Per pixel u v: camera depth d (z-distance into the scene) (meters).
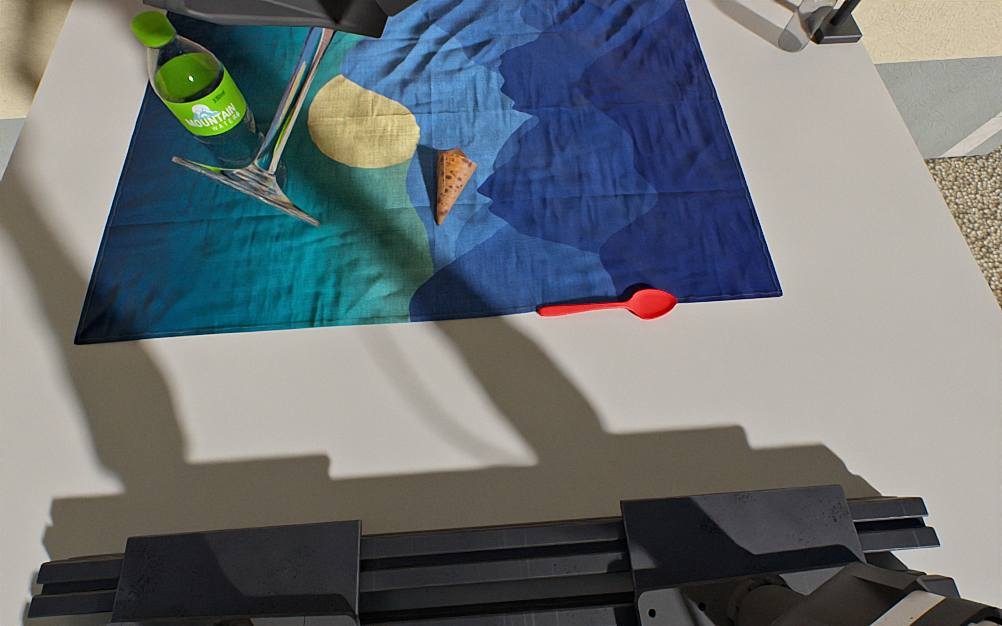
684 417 0.446
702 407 0.449
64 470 0.427
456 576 0.360
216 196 0.539
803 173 0.554
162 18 0.356
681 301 0.490
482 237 0.519
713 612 0.337
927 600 0.211
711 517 0.370
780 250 0.515
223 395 0.453
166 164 0.556
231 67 0.616
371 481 0.423
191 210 0.532
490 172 0.553
